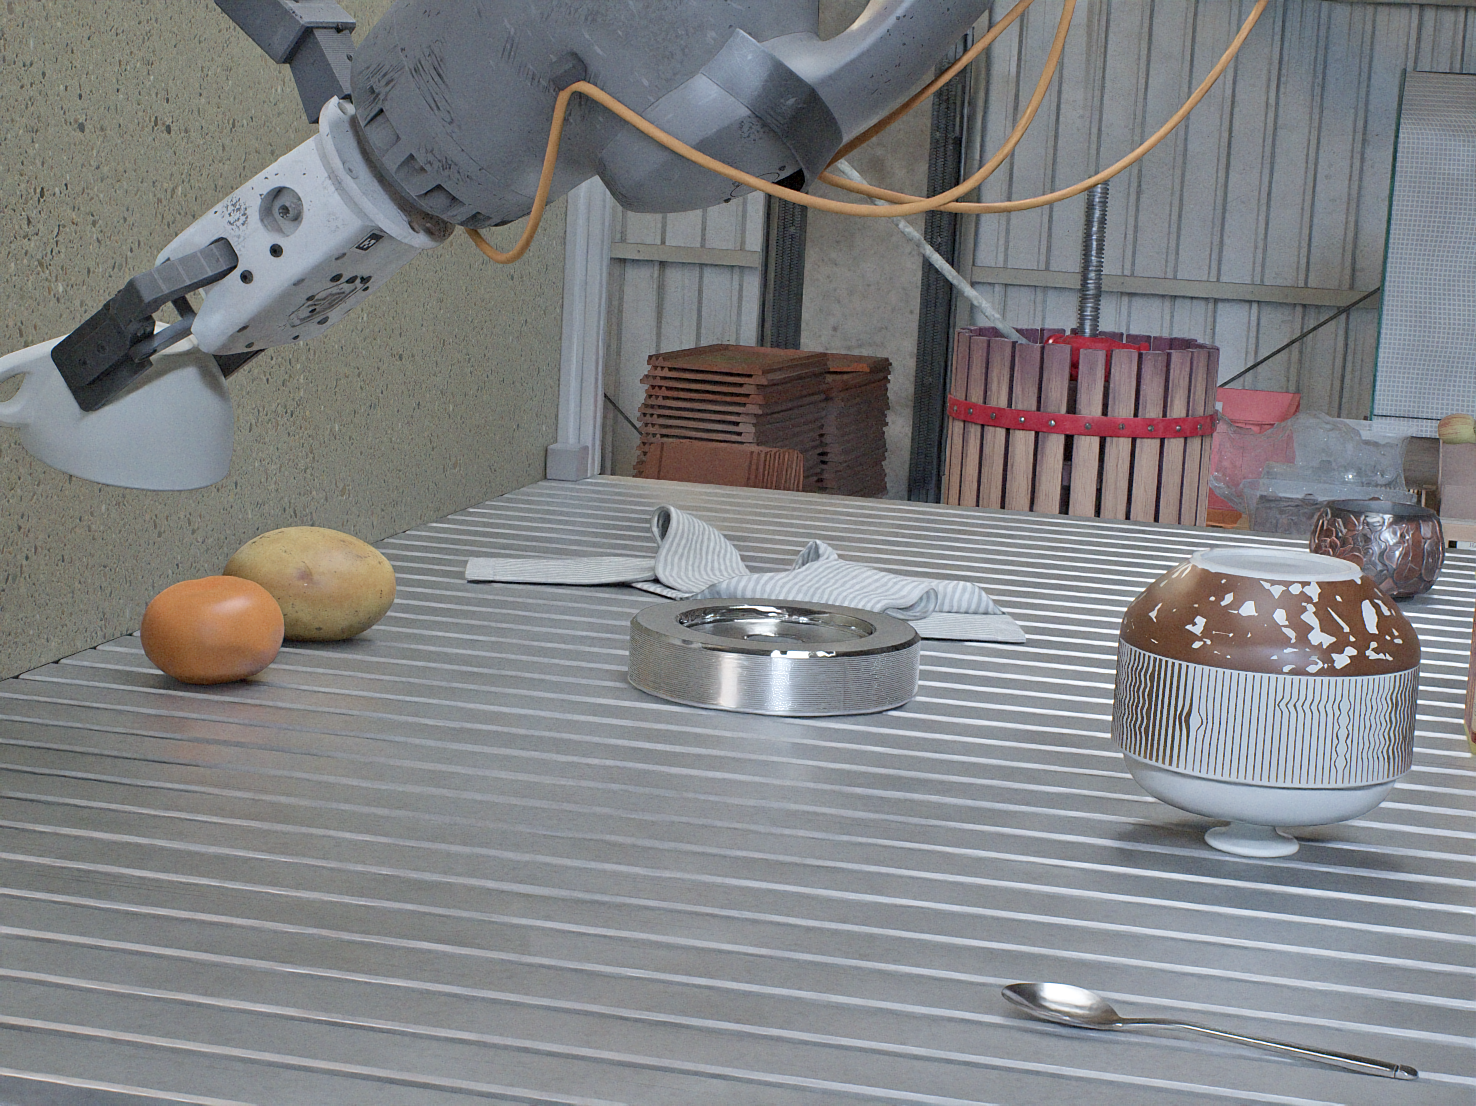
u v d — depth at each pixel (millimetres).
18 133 1297
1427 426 4843
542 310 2113
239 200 1108
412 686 1365
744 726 1315
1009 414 3081
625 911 999
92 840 1055
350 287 1160
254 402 1594
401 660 1428
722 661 1338
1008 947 984
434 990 905
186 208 1482
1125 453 3061
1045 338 3329
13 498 1324
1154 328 6660
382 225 1105
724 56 1016
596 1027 871
